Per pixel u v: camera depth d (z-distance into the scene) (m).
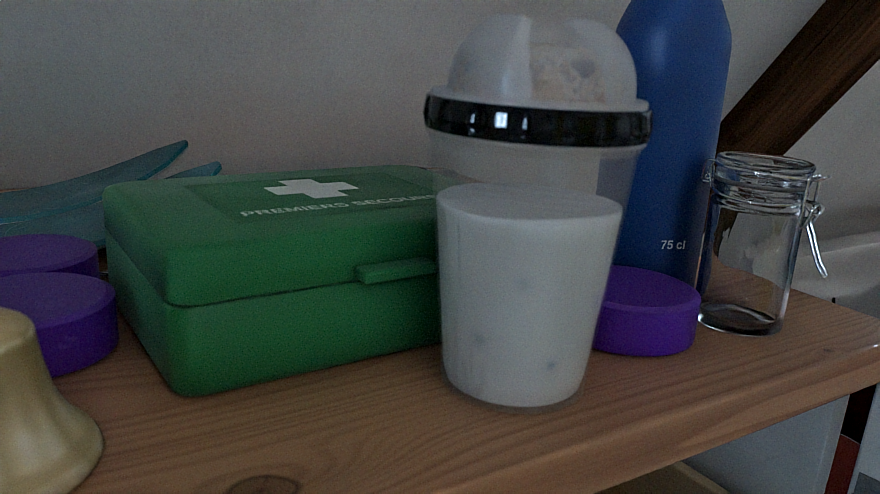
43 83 0.620
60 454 0.243
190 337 0.296
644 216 0.447
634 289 0.398
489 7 0.754
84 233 0.491
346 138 0.840
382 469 0.266
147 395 0.308
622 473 0.310
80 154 0.702
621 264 0.462
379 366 0.351
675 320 0.373
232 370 0.311
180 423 0.288
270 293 0.312
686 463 0.578
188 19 0.626
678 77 0.421
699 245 0.466
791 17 0.986
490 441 0.290
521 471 0.275
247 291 0.305
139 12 0.601
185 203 0.358
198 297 0.293
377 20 0.711
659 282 0.412
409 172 0.476
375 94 0.798
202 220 0.328
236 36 0.661
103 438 0.274
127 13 0.597
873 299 2.024
